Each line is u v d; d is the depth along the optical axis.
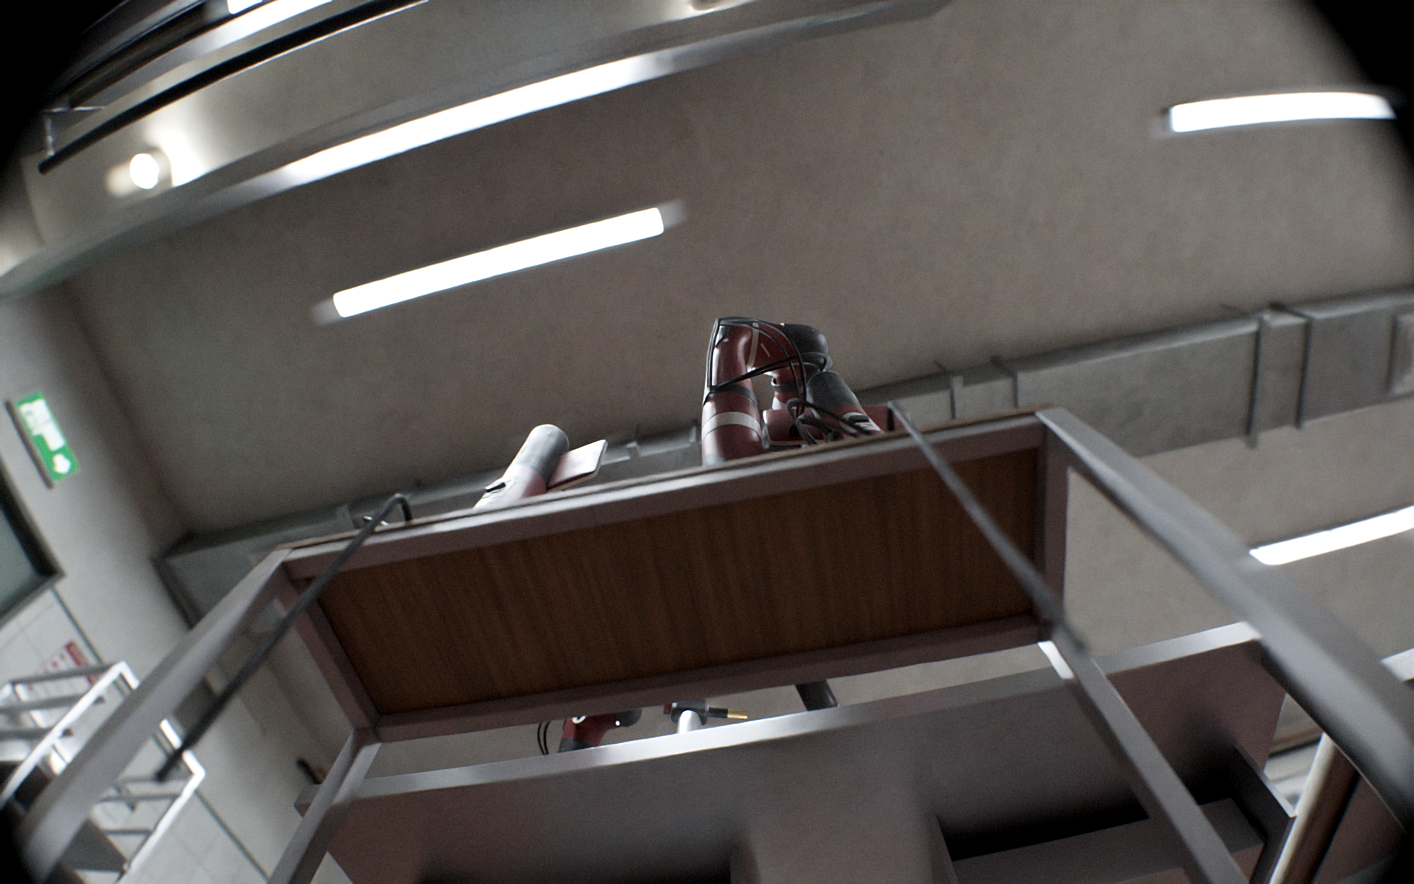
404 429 2.630
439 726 0.850
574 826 0.943
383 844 0.968
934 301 2.423
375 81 1.838
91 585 2.303
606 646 0.829
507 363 2.518
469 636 0.823
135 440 2.632
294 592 0.761
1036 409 0.701
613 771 0.893
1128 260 2.350
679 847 0.963
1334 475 2.728
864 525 0.757
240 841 2.730
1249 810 0.867
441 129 1.788
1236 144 2.159
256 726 3.002
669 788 0.908
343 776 0.779
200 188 1.609
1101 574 2.939
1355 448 2.670
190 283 2.363
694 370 2.532
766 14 1.471
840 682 3.193
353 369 2.522
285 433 2.632
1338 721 0.692
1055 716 0.857
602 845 0.961
